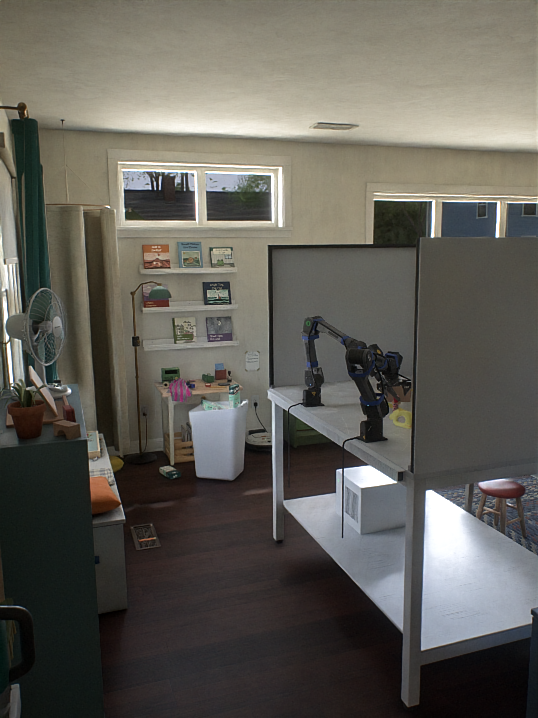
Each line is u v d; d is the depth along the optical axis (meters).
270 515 4.012
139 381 5.236
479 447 2.189
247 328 5.473
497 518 3.788
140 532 3.782
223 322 5.372
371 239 5.713
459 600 2.583
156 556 3.485
